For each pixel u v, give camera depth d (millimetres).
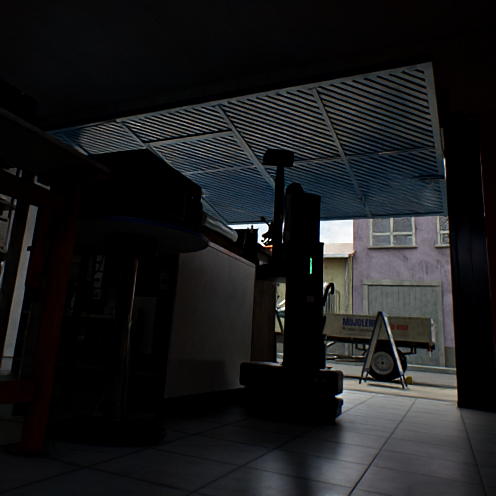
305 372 2323
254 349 3044
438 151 4307
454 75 4660
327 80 3644
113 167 1749
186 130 4643
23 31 5297
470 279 4062
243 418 2325
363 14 4603
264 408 2339
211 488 1186
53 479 1157
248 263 2974
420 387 5795
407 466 1591
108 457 1401
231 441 1765
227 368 2622
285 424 2247
